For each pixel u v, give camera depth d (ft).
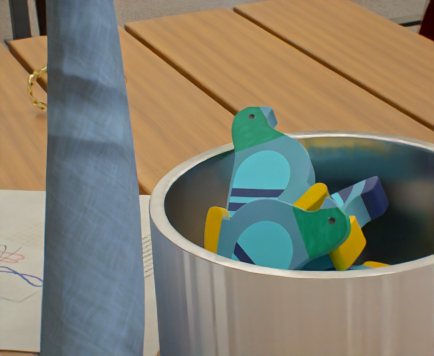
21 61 4.108
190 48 4.080
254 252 2.094
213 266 1.898
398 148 2.314
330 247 2.065
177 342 2.046
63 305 1.813
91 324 1.802
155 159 3.215
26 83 3.829
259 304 1.877
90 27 1.793
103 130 1.803
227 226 2.108
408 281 1.850
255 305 1.881
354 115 3.442
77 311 1.804
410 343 1.896
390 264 2.359
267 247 2.089
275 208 2.091
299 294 1.847
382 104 3.512
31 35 10.185
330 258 2.173
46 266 1.847
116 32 1.840
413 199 2.334
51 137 1.837
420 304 1.875
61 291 1.815
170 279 2.007
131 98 3.657
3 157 3.277
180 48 4.086
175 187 2.195
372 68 3.806
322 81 3.717
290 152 2.225
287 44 4.073
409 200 2.340
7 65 4.004
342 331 1.866
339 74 3.823
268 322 1.884
